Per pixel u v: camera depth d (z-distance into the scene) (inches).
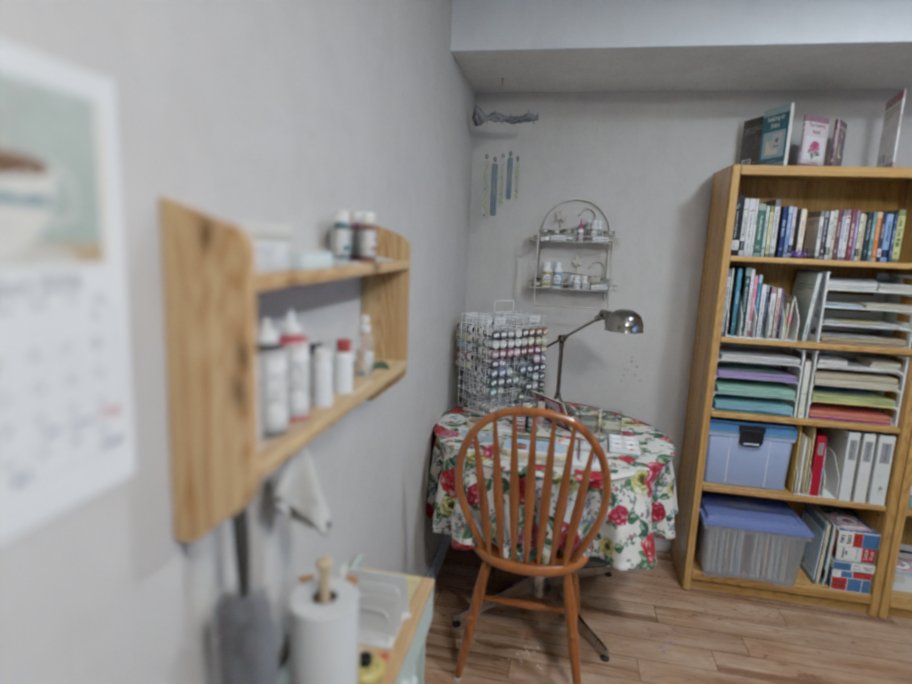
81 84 21.93
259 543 38.57
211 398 27.79
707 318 97.05
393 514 71.55
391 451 68.58
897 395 91.33
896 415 91.20
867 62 81.35
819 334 91.26
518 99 105.53
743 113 98.68
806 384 92.81
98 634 25.05
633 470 76.71
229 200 32.30
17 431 20.33
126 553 26.37
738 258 90.67
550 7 80.30
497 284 111.62
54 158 21.01
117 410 24.89
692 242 103.51
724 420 96.49
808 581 97.92
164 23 26.29
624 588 100.09
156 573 28.52
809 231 93.09
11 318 19.81
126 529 26.26
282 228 31.04
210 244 26.52
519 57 85.53
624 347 108.76
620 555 74.33
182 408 28.20
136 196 25.37
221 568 34.24
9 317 19.73
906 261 91.93
